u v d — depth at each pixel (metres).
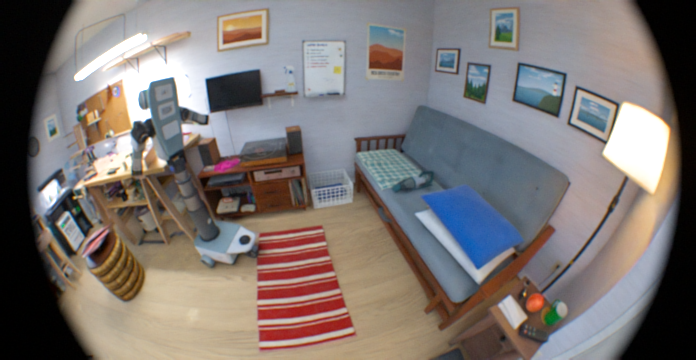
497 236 0.762
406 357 0.751
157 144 0.754
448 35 1.598
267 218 1.797
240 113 1.642
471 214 0.902
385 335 0.896
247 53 1.400
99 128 0.893
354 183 2.423
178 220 1.192
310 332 0.894
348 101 1.941
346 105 1.955
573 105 0.647
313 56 1.608
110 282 0.468
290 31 1.431
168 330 0.595
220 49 1.270
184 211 1.325
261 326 0.871
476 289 0.751
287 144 1.759
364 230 1.731
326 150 2.130
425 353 0.758
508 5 0.847
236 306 0.962
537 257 0.974
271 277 1.225
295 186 1.786
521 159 0.960
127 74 0.907
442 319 0.884
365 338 0.882
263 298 1.058
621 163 0.220
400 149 2.340
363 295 1.162
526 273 1.047
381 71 1.880
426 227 1.170
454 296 0.745
